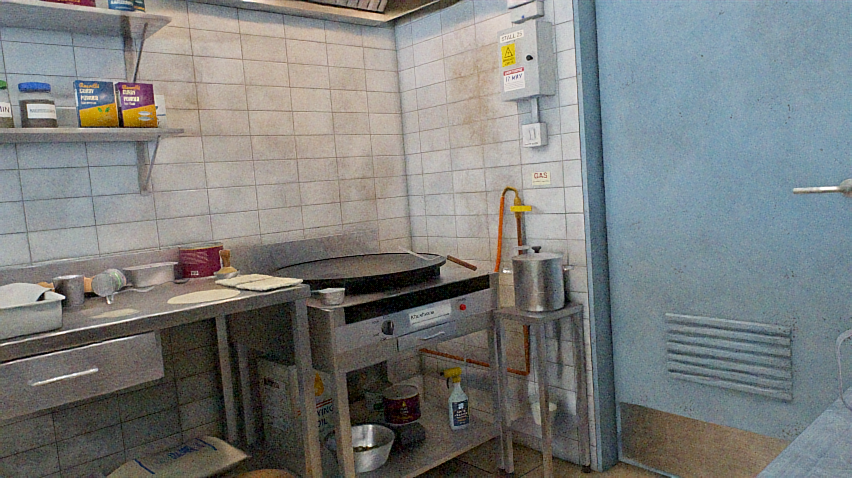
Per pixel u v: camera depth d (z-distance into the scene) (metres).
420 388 3.086
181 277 2.261
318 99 2.664
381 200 2.901
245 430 2.407
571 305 2.287
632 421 2.341
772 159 1.869
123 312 1.608
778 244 1.885
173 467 1.971
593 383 2.333
